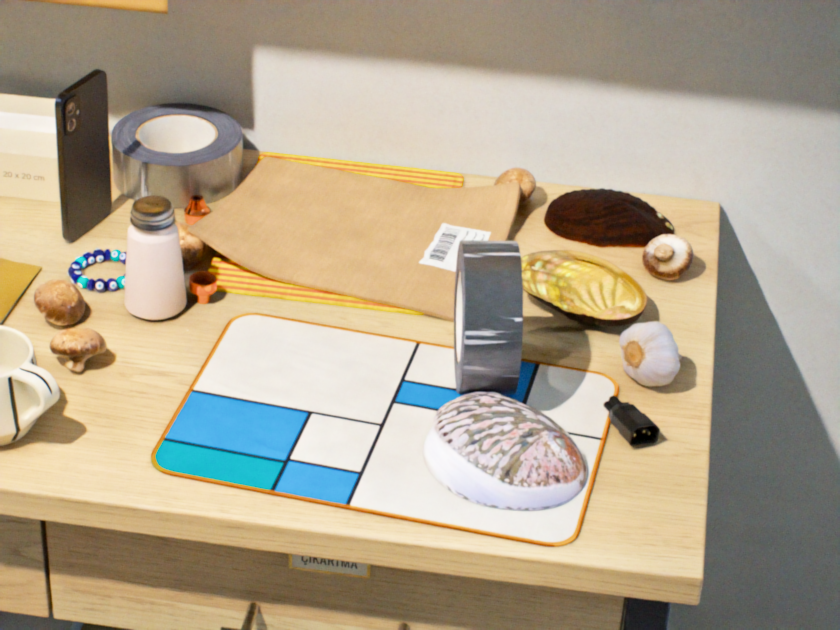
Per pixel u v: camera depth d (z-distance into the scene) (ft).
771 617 7.670
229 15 6.578
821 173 6.593
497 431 5.327
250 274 6.152
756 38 6.361
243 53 6.649
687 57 6.432
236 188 6.599
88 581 5.520
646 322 6.054
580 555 5.135
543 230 6.474
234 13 6.572
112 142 6.506
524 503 5.252
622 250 6.395
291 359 5.789
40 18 6.680
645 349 5.687
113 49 6.708
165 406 5.582
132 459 5.375
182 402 5.589
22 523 5.436
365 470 5.375
